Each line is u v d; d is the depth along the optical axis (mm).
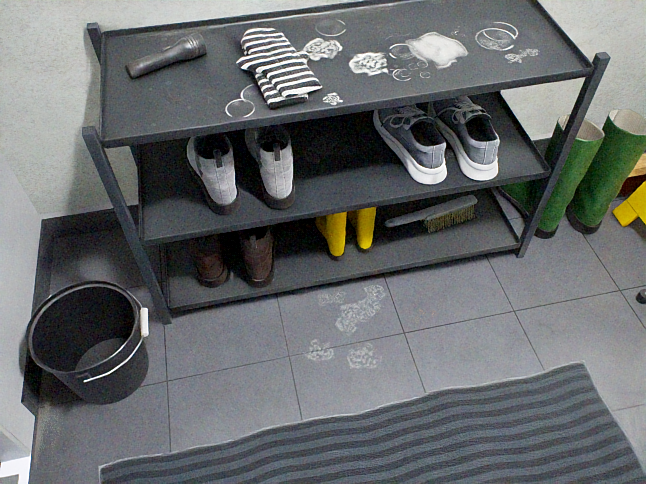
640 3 1523
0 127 1391
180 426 1344
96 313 1407
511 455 1293
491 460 1286
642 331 1493
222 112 1107
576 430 1327
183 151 1452
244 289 1516
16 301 1371
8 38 1235
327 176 1393
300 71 1140
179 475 1267
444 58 1209
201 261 1431
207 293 1509
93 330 1441
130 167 1564
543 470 1273
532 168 1405
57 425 1350
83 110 1402
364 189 1365
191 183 1382
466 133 1357
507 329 1498
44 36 1248
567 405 1364
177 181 1386
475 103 1562
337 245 1518
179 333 1497
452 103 1460
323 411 1364
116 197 1141
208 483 1258
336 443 1309
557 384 1392
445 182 1378
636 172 1709
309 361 1444
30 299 1456
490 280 1594
